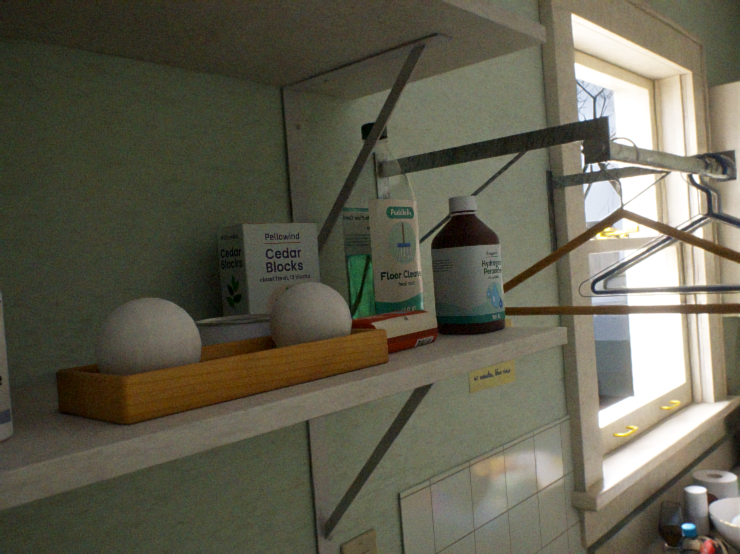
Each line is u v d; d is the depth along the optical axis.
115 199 0.707
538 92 1.391
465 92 1.194
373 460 0.831
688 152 2.092
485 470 1.179
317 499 0.890
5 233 0.627
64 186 0.668
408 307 0.857
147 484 0.720
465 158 0.916
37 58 0.655
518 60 1.336
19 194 0.637
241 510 0.807
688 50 2.056
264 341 0.616
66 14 0.594
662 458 1.646
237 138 0.826
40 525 0.638
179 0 0.582
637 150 0.828
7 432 0.404
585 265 1.472
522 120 1.338
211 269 0.790
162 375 0.440
